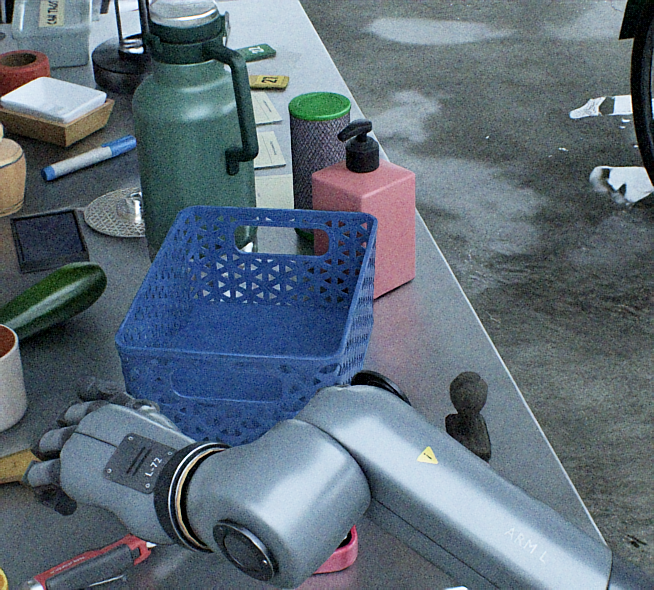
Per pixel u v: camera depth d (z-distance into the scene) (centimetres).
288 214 152.3
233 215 153.4
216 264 156.3
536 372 300.8
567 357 305.1
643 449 278.1
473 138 395.0
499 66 436.0
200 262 156.3
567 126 399.4
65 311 154.5
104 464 93.6
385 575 122.1
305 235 169.7
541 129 398.4
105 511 130.3
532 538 82.4
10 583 122.8
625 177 372.8
